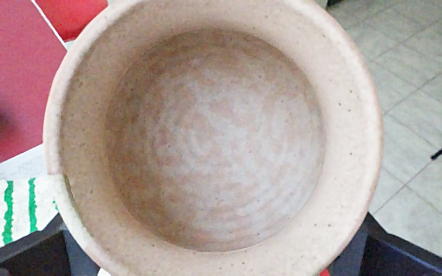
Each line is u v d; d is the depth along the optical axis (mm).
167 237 136
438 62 1871
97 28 75
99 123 95
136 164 152
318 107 134
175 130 170
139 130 155
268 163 164
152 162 160
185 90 165
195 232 145
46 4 981
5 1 495
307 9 75
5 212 243
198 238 142
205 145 174
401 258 79
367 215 95
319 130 137
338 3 2288
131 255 85
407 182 1351
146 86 149
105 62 85
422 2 2308
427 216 1254
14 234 235
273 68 146
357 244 89
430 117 1591
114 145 141
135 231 93
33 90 370
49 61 404
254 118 169
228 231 147
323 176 96
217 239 142
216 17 89
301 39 84
